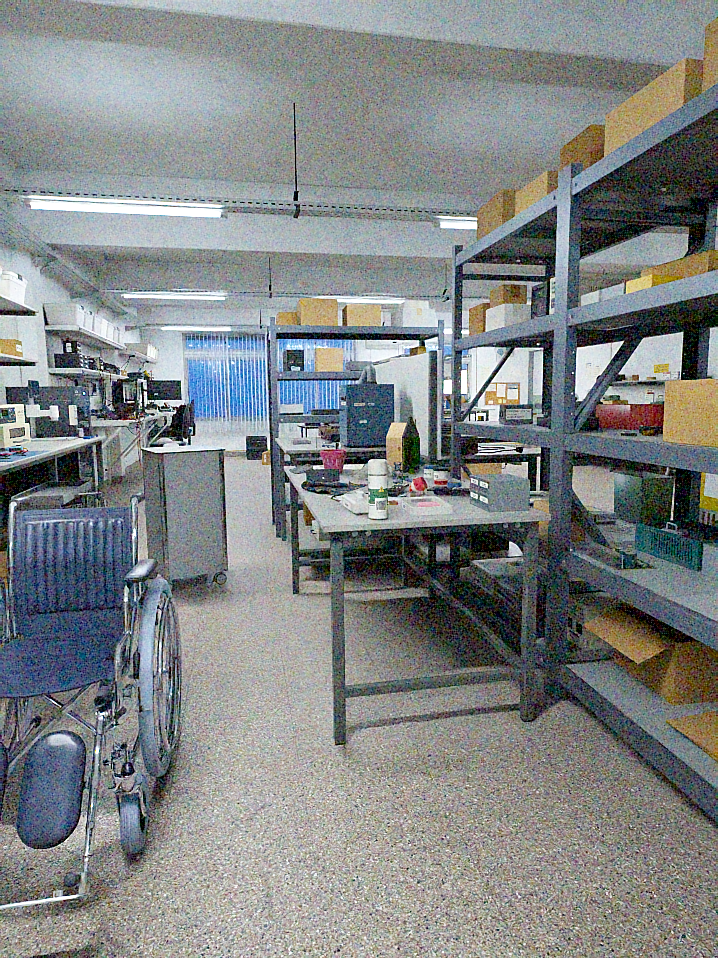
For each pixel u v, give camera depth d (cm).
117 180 533.5
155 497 384.9
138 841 158.2
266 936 138.0
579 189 213.3
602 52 245.7
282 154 494.4
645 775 195.0
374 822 174.7
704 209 234.3
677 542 215.4
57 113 419.8
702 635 163.2
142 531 562.0
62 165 513.0
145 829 167.4
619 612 235.9
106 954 134.0
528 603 221.2
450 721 228.5
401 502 230.0
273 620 334.0
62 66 360.7
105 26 222.1
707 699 210.3
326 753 208.7
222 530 395.3
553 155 502.1
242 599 369.3
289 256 586.7
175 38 230.0
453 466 349.2
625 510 500.0
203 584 399.9
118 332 808.0
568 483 232.3
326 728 224.5
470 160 511.0
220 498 392.8
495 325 300.2
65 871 157.7
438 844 165.8
